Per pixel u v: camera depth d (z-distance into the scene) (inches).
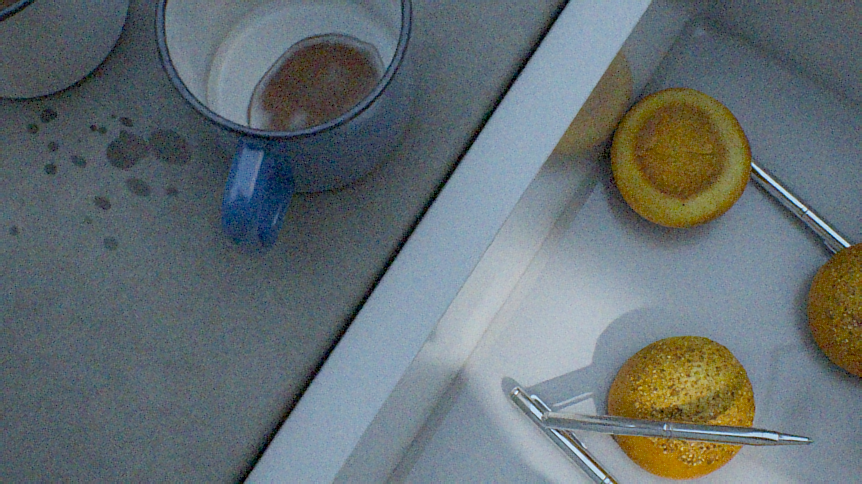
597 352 27.47
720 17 28.45
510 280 25.90
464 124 19.92
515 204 20.02
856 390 27.16
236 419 18.98
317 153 17.50
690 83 28.75
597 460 26.97
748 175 26.71
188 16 18.21
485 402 27.29
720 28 28.83
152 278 19.48
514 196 20.03
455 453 27.07
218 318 19.32
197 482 18.79
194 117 20.03
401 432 23.74
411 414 23.53
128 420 19.01
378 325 19.63
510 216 20.15
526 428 27.15
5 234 19.69
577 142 22.66
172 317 19.34
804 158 28.30
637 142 27.10
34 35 17.97
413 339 19.57
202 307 19.36
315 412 19.36
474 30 20.23
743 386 26.19
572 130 21.03
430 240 19.91
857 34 25.73
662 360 26.21
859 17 25.15
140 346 19.25
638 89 27.29
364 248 19.50
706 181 26.63
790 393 27.18
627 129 27.28
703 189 26.58
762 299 27.63
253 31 20.20
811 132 28.43
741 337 27.46
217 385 19.09
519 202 20.17
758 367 27.31
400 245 20.17
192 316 19.33
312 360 19.23
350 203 19.66
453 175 20.13
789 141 28.40
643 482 26.84
